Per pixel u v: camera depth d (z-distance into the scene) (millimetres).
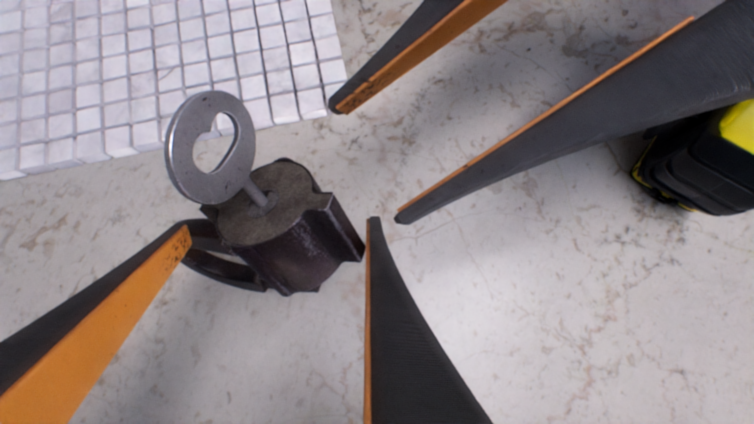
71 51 255
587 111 94
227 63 249
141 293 108
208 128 95
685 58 86
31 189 241
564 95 247
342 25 265
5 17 264
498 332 211
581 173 233
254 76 246
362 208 231
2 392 69
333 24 254
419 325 80
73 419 206
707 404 199
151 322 218
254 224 111
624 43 255
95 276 225
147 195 238
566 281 217
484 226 226
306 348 212
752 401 198
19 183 242
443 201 108
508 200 230
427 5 109
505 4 266
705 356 204
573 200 229
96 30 259
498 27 261
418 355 72
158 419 205
